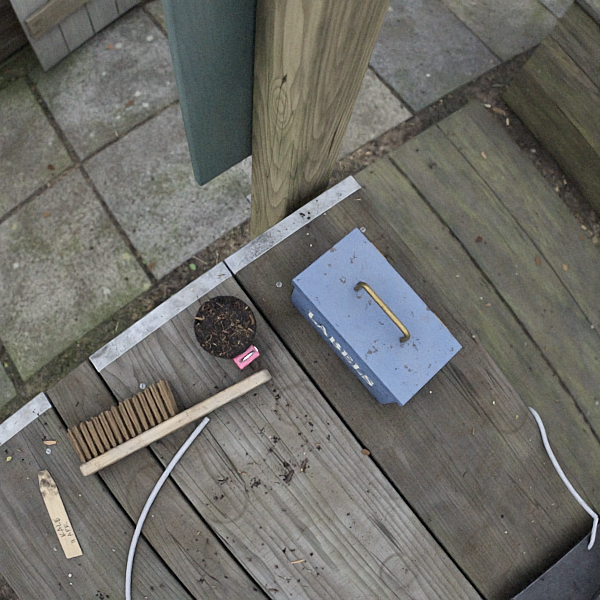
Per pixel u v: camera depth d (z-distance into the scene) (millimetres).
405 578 643
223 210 1572
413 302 622
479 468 687
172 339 682
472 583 658
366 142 1675
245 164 1613
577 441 1530
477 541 663
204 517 637
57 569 595
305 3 372
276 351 694
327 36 406
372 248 631
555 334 1600
